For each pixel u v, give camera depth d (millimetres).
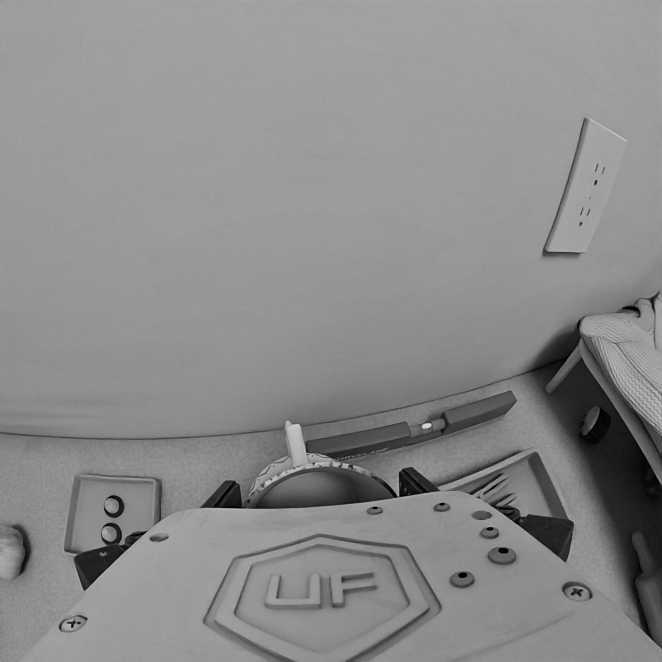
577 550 152
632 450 208
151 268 151
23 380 191
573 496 195
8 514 173
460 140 125
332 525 63
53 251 126
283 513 72
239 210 139
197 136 110
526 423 272
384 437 241
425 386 289
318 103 108
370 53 93
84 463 244
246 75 94
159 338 187
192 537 56
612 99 95
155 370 208
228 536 58
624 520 152
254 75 95
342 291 186
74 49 63
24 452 236
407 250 172
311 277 175
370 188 142
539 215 163
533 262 194
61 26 53
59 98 76
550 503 188
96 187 112
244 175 127
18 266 124
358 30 84
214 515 70
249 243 153
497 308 225
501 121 117
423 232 164
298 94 104
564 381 307
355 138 122
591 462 216
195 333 190
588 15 59
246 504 109
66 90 75
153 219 132
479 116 115
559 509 174
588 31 67
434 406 304
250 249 156
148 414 249
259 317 190
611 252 201
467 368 283
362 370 248
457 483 210
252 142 117
